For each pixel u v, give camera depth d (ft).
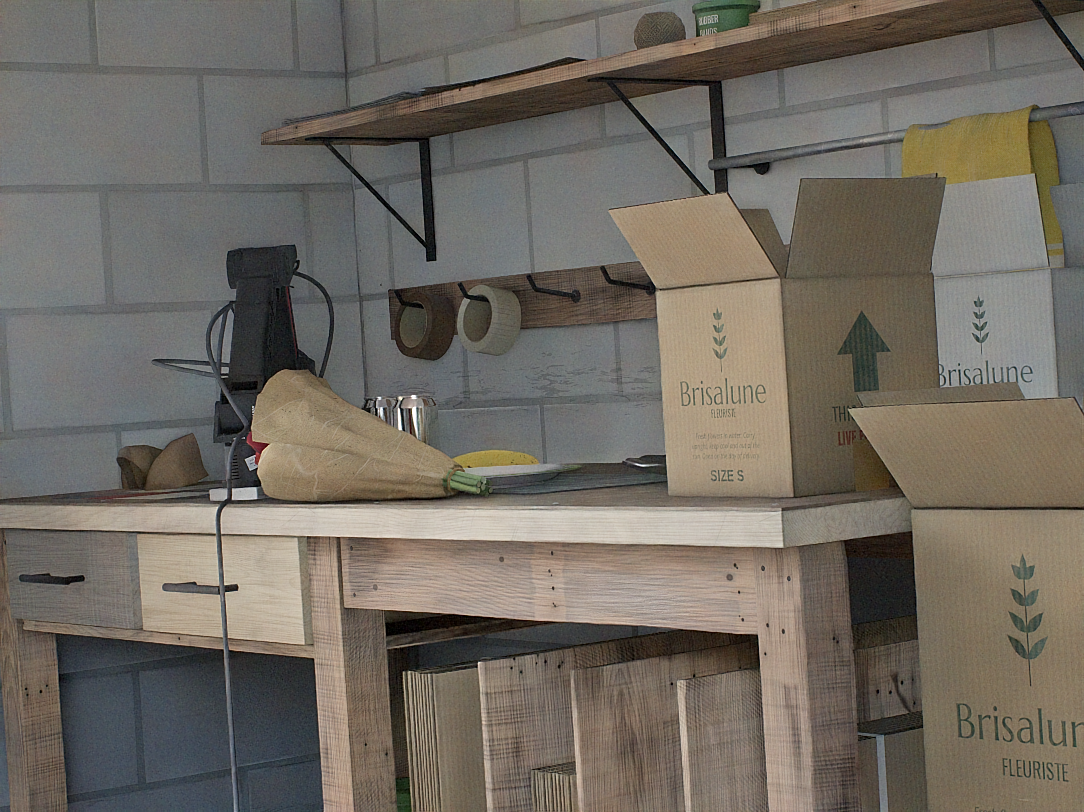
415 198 13.885
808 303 8.496
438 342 13.414
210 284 13.750
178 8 13.670
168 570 11.262
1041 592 7.759
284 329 11.958
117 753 13.309
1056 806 7.765
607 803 9.461
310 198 14.179
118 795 13.306
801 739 8.089
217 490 11.025
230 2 13.881
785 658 8.127
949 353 9.657
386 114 12.564
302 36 14.172
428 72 13.718
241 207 13.888
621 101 12.429
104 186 13.359
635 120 12.353
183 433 13.617
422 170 13.783
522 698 9.961
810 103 11.385
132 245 13.449
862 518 8.188
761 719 9.122
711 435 8.800
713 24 11.005
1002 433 7.585
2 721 12.892
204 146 13.756
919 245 8.746
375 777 10.303
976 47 10.568
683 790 9.704
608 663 10.248
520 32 13.055
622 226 8.898
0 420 12.935
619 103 12.442
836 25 10.087
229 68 13.870
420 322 13.674
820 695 8.092
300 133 13.207
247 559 10.709
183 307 13.645
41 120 13.129
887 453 8.004
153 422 13.508
